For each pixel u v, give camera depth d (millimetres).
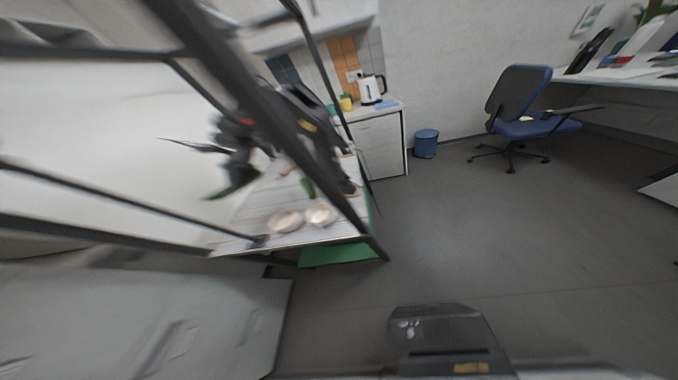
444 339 474
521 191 1230
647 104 1239
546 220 1023
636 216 931
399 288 908
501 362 420
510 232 1014
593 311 688
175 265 673
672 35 1235
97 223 369
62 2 863
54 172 339
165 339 482
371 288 938
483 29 1113
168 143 550
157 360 452
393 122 1126
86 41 756
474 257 948
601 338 630
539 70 853
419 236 1125
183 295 539
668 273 727
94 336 374
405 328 510
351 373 689
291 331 862
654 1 968
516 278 830
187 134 618
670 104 1149
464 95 1496
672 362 559
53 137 350
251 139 462
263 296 822
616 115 1403
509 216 1096
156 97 558
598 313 681
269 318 816
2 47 315
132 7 907
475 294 816
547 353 630
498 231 1034
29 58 346
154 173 491
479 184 1374
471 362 431
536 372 569
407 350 473
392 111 1047
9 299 306
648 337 609
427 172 1649
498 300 780
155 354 447
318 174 220
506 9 1039
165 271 640
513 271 856
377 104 1128
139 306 447
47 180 225
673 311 643
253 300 765
